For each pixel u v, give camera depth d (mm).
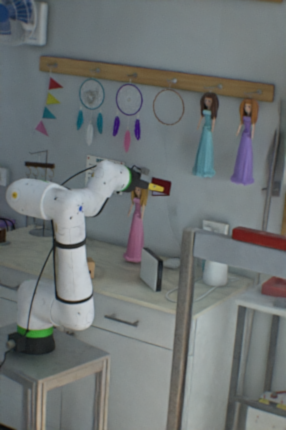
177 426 2020
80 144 4034
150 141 3834
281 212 3570
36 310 3084
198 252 1897
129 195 3944
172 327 3296
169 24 3676
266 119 3528
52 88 3992
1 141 4281
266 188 3541
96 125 3968
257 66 3504
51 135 4112
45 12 3970
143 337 3375
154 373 3380
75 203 2856
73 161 4073
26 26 3929
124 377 3460
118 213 3994
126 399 3476
